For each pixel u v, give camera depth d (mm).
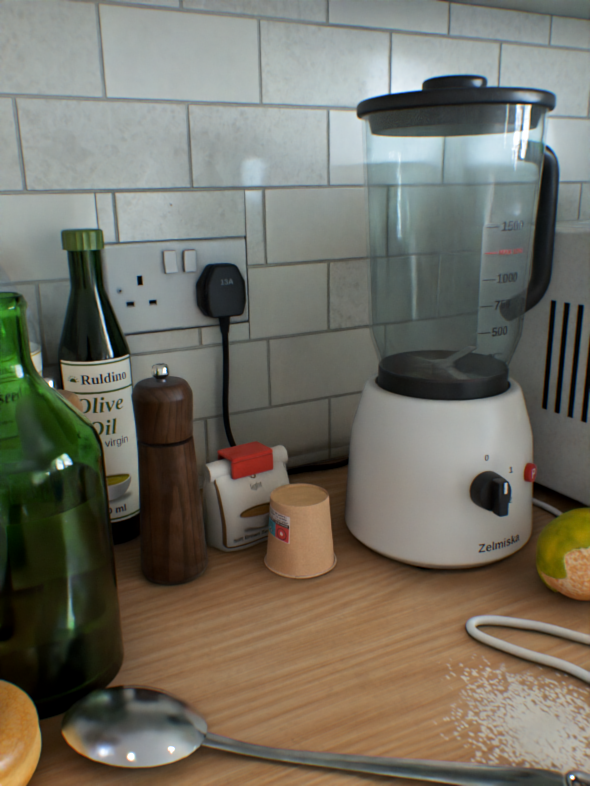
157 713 402
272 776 386
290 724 423
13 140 596
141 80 632
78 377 593
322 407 810
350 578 580
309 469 800
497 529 574
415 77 762
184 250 680
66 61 601
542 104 501
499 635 503
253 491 628
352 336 806
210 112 668
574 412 668
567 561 515
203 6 642
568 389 670
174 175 667
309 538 577
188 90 654
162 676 467
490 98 481
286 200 726
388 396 579
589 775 373
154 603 551
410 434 562
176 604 549
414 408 561
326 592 561
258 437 780
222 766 393
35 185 613
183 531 566
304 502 584
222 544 626
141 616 534
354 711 432
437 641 497
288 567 583
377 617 527
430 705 436
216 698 446
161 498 555
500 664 472
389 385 590
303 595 557
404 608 537
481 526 568
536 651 485
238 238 711
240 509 621
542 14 820
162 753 386
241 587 570
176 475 553
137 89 633
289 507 571
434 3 750
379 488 586
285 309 757
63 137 614
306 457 817
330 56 711
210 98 665
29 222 618
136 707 404
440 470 556
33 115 599
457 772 379
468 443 553
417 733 414
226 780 384
